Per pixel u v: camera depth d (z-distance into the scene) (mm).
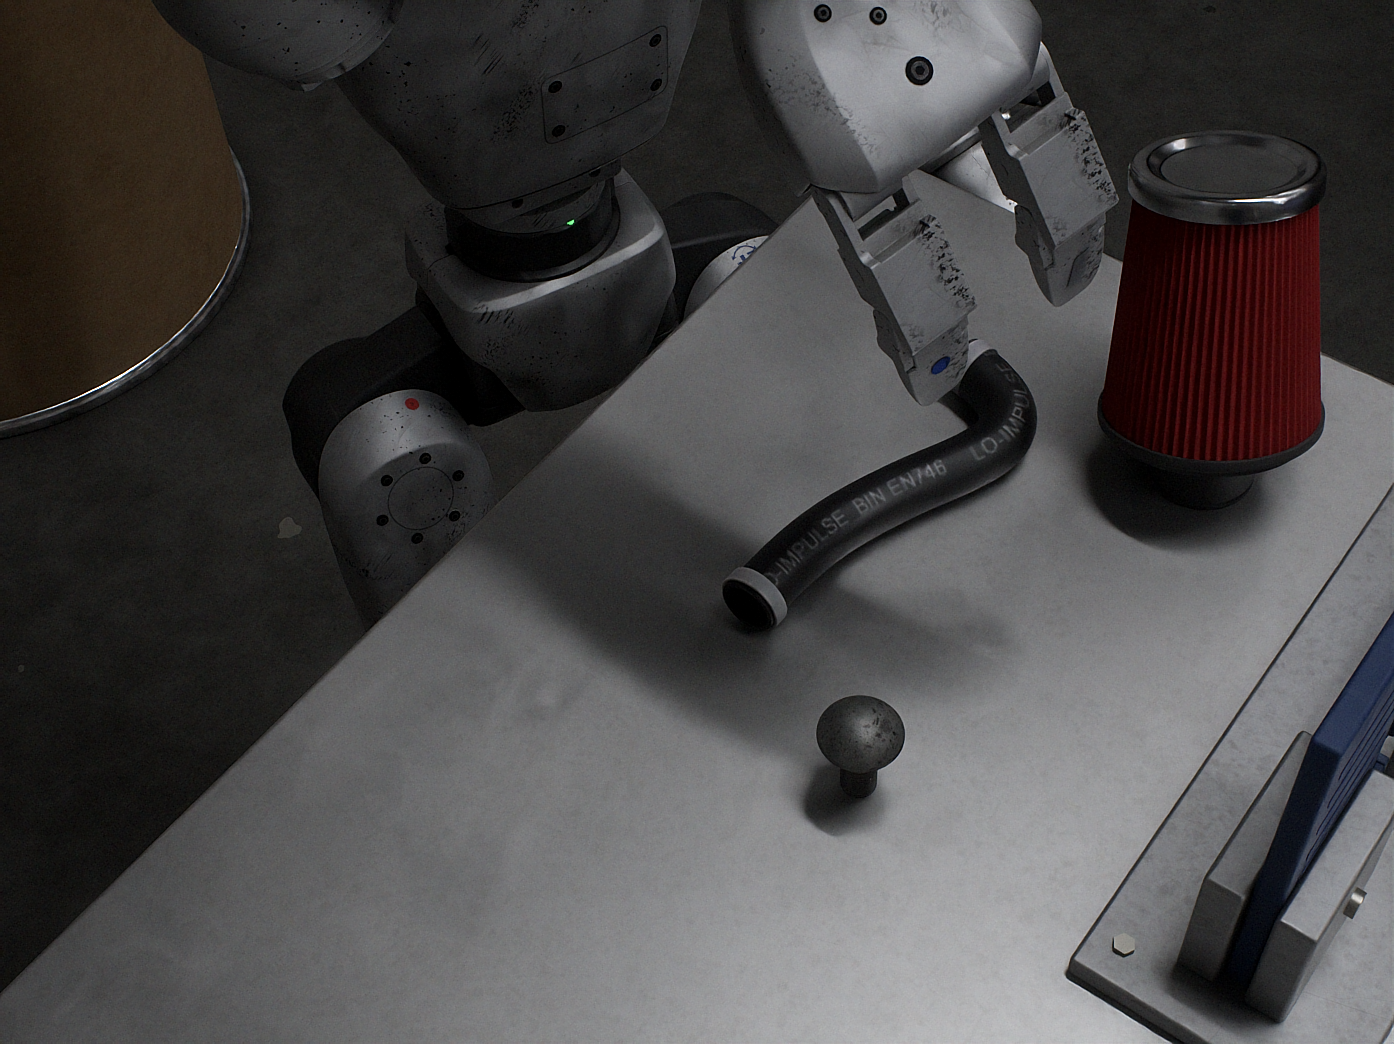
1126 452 800
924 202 937
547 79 948
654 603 797
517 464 1999
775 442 848
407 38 898
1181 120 2287
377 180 2268
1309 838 598
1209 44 2369
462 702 771
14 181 1838
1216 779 728
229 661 1861
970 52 582
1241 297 743
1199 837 713
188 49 2013
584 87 965
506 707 769
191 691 1841
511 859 728
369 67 913
